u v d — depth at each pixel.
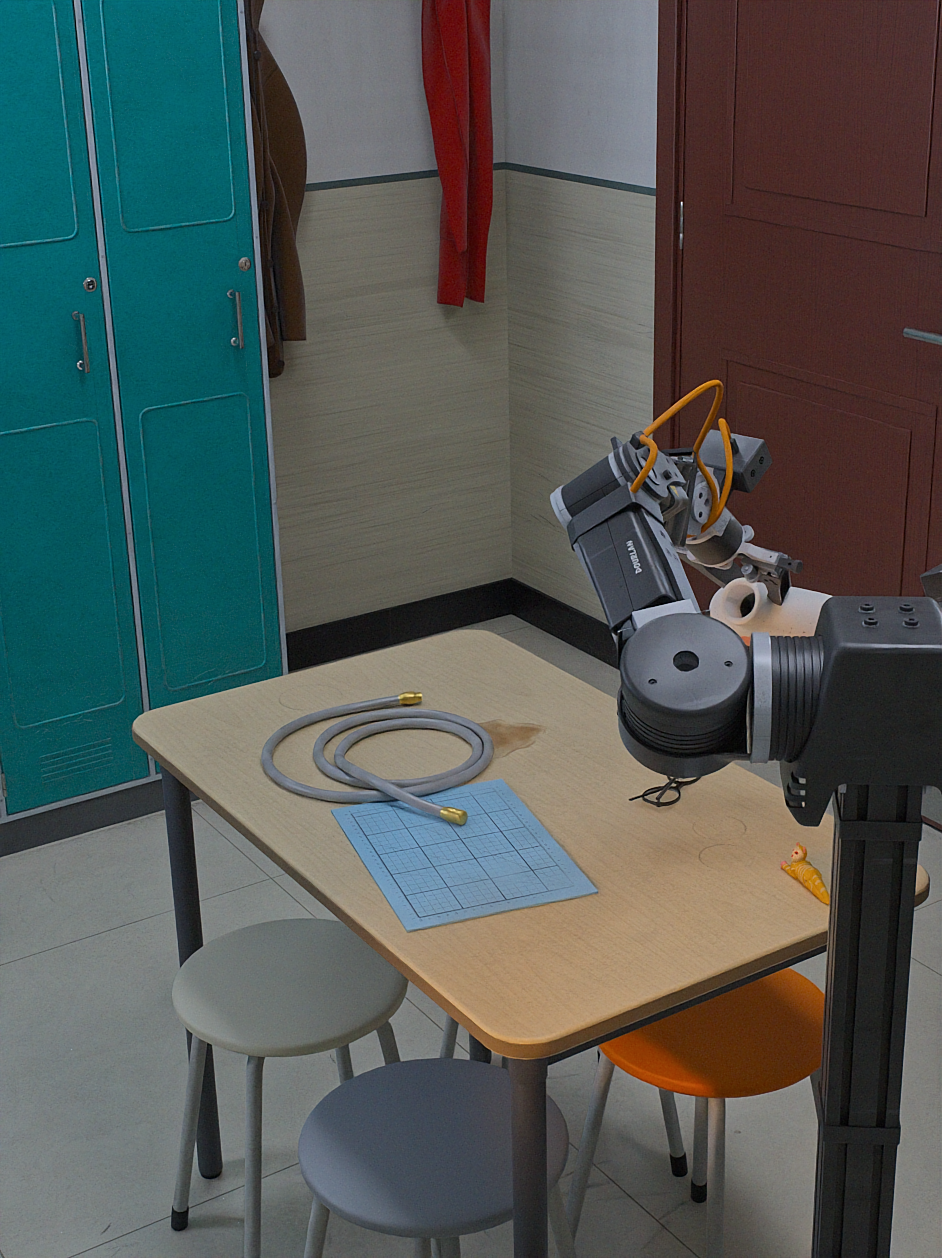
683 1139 2.794
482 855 2.099
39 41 3.231
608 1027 1.805
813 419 3.717
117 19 3.295
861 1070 1.521
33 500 3.477
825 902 1.983
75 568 3.565
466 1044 3.039
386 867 2.078
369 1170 2.042
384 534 4.581
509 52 4.337
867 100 3.407
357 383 4.409
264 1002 2.359
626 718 1.443
